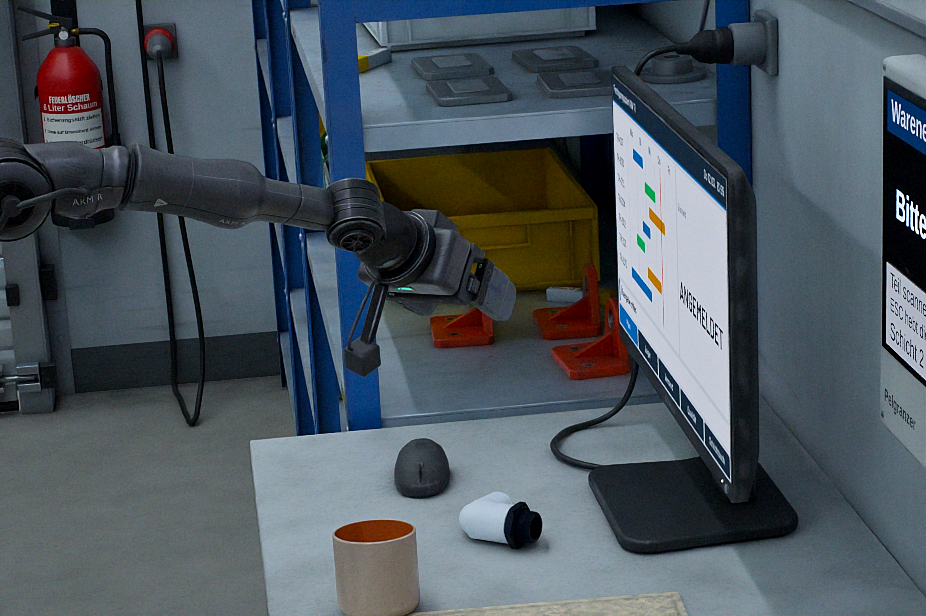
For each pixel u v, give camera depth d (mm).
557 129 2585
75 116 5211
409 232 1905
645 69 2751
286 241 4490
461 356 2870
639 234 2379
